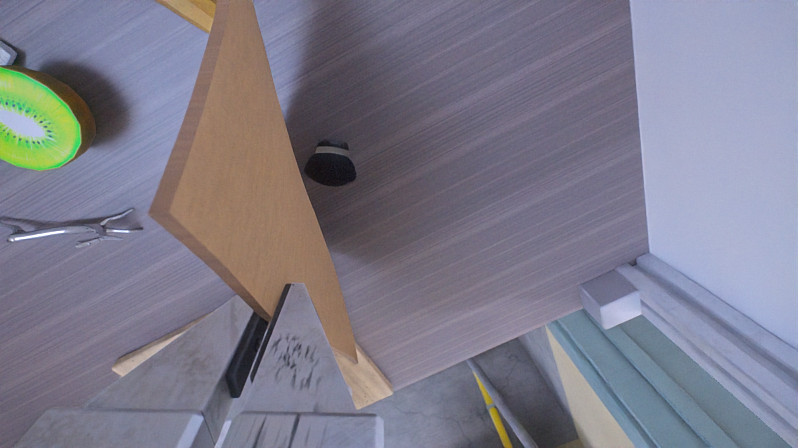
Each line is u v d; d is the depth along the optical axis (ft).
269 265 0.276
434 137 0.824
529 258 1.057
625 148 0.915
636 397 1.608
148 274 0.894
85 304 0.911
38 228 0.794
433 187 0.889
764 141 0.611
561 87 0.809
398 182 0.868
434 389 4.821
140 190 0.785
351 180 0.624
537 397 4.150
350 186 0.855
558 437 3.730
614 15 0.748
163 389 0.219
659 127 0.826
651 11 0.700
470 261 1.029
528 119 0.836
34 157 0.618
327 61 0.711
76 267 0.856
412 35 0.710
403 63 0.734
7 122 0.585
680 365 1.635
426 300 1.081
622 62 0.801
